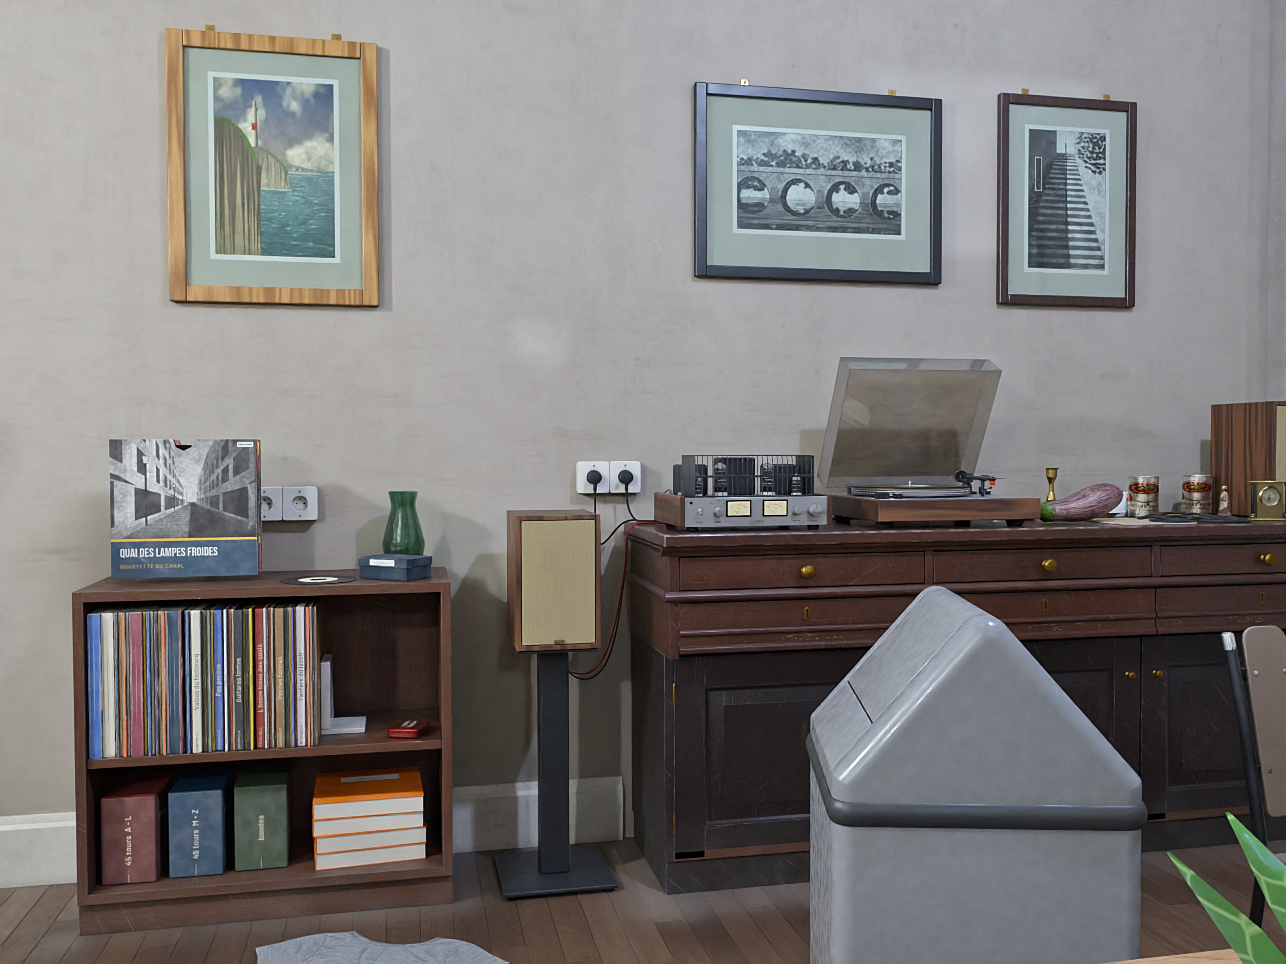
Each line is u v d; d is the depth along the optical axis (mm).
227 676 2500
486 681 2956
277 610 2507
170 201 2735
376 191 2838
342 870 2567
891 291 3170
